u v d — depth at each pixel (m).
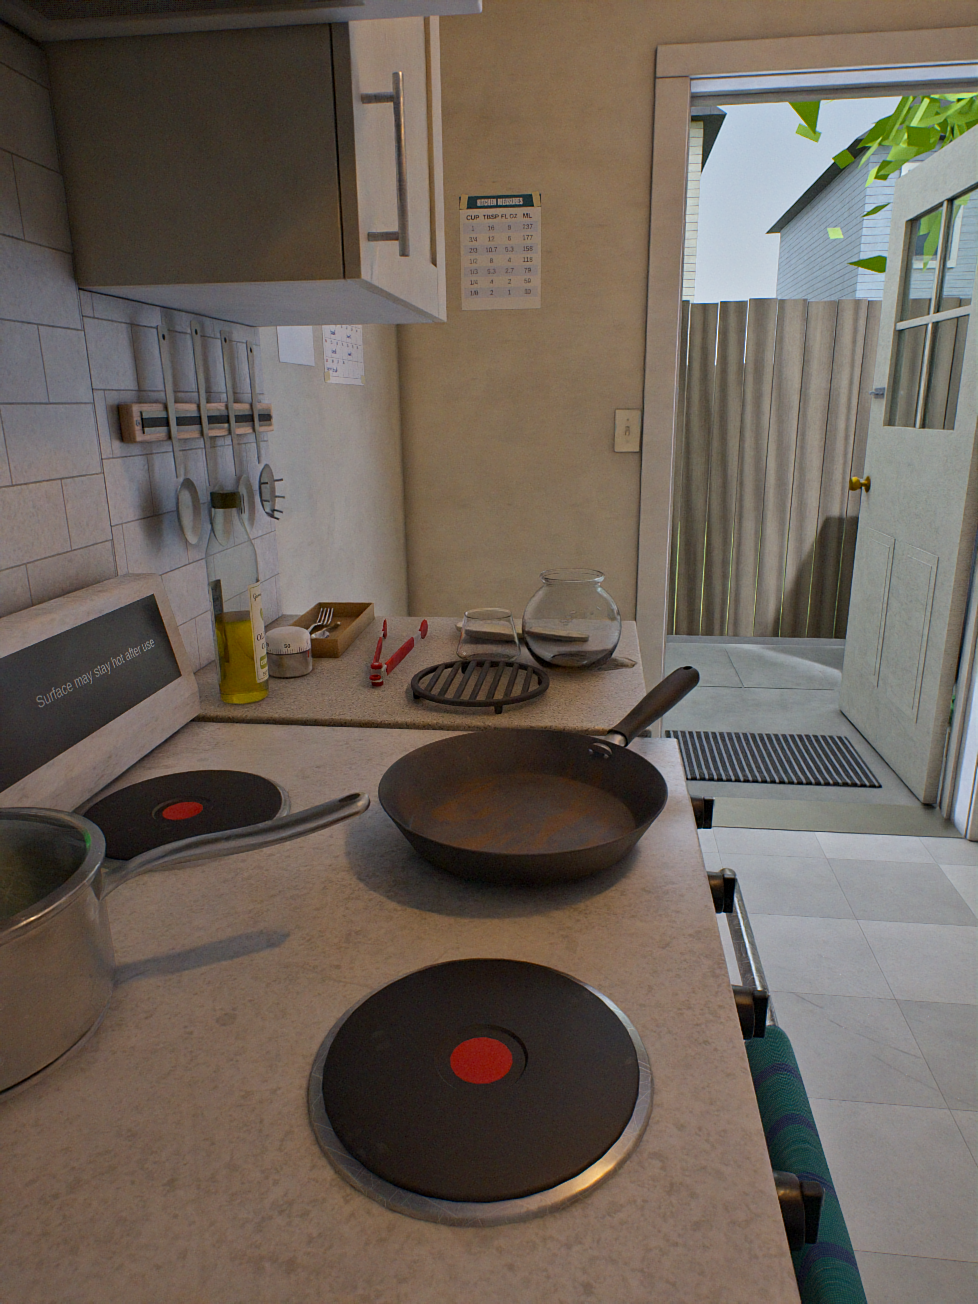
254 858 0.718
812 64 2.046
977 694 2.494
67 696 0.789
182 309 1.129
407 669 1.203
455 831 0.733
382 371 2.204
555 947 0.596
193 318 1.166
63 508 0.894
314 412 1.692
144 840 0.733
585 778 0.824
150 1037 0.515
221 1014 0.534
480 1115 0.446
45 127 0.851
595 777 0.818
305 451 1.646
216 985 0.561
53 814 0.568
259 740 0.972
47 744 0.752
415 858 0.715
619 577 2.467
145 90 0.849
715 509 4.460
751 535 4.475
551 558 2.476
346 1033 0.505
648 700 0.880
